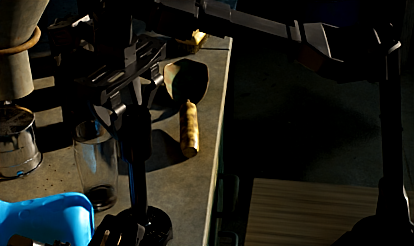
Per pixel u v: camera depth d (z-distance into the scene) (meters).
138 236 0.802
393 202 1.065
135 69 0.953
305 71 3.166
